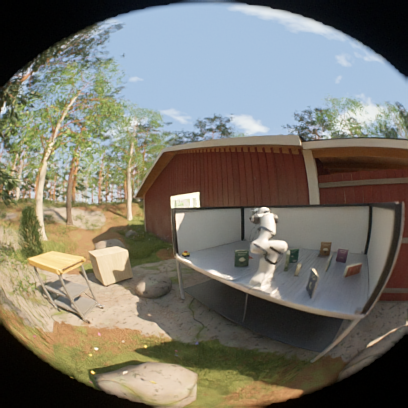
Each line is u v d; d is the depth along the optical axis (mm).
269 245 941
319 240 1558
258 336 897
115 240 3813
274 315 1051
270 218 1086
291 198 1947
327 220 1493
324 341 450
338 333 553
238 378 306
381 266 425
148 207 7095
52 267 801
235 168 2753
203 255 1752
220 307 1315
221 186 3049
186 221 1877
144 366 324
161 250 4334
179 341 864
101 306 1194
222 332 1027
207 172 3394
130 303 1491
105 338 669
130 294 1735
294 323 845
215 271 1258
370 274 604
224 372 407
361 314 294
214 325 1162
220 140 2374
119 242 3812
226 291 1684
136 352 588
